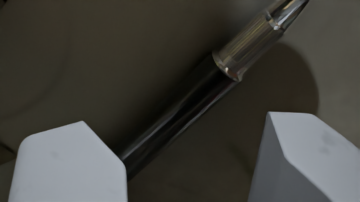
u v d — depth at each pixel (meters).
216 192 0.256
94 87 0.225
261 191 0.181
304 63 0.220
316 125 0.172
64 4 0.206
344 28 0.212
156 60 0.219
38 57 0.218
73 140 0.159
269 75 0.223
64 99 0.228
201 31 0.212
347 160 0.156
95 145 0.157
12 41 0.214
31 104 0.229
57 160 0.152
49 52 0.216
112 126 0.236
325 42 0.215
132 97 0.228
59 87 0.225
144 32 0.212
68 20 0.209
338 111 0.233
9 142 0.240
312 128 0.170
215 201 0.259
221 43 0.215
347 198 0.142
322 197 0.144
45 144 0.158
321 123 0.173
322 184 0.146
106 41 0.214
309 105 0.231
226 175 0.251
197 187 0.254
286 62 0.220
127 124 0.235
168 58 0.219
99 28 0.211
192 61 0.219
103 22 0.210
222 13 0.209
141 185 0.253
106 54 0.217
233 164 0.247
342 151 0.160
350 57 0.219
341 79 0.225
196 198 0.258
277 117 0.174
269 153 0.174
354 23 0.211
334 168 0.153
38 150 0.156
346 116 0.234
